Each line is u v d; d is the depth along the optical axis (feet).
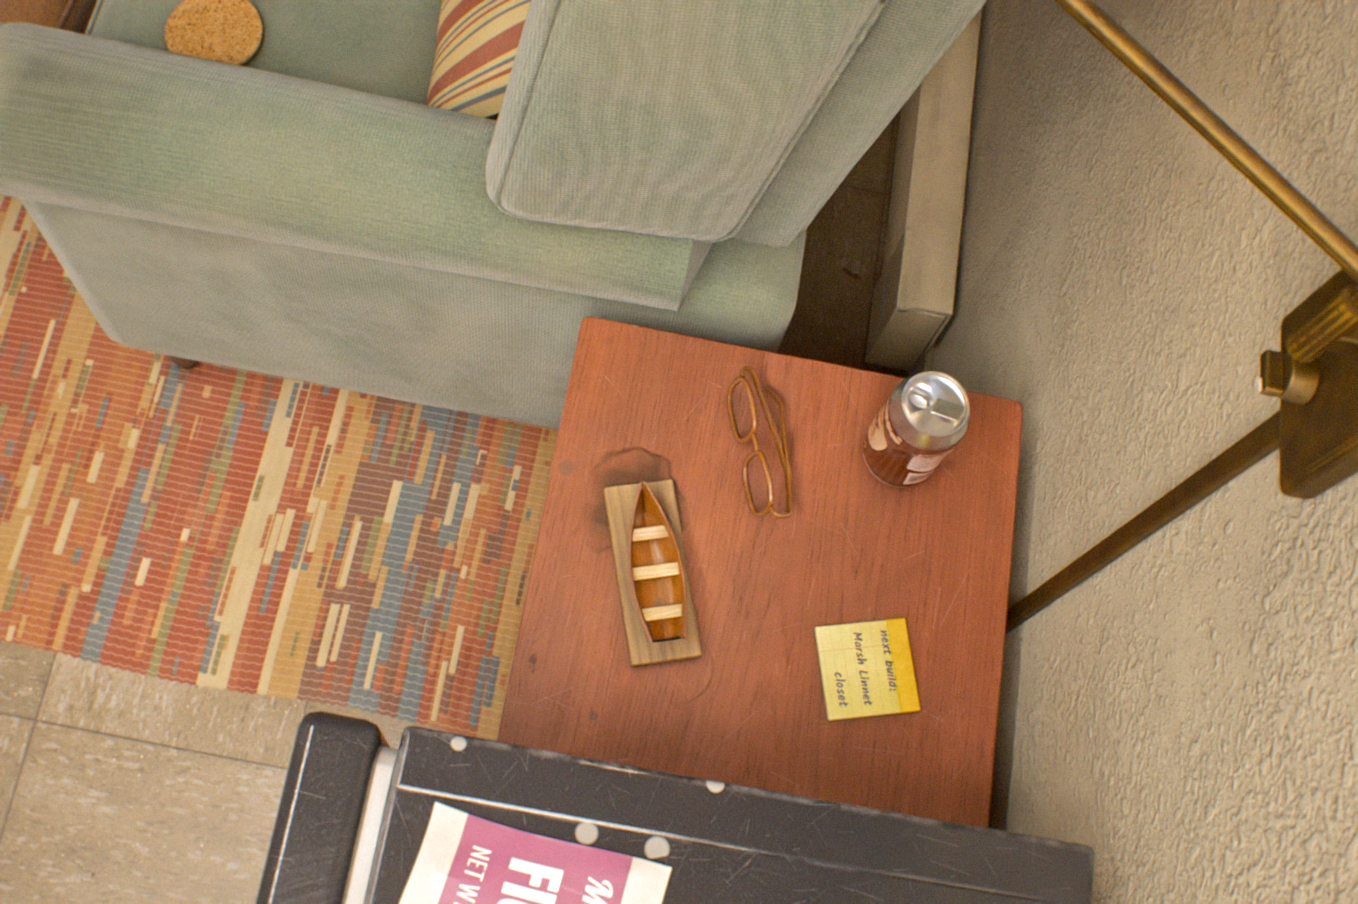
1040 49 5.098
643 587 3.751
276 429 5.816
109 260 4.566
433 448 5.865
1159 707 3.013
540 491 5.854
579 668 3.727
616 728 3.686
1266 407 2.772
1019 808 3.789
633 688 3.725
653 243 4.011
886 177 6.558
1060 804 3.489
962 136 5.841
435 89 4.651
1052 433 4.133
